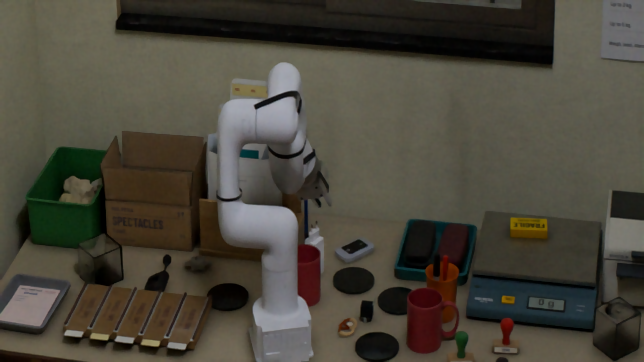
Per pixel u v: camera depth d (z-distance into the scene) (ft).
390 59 13.504
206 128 14.319
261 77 13.972
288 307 12.406
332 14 13.662
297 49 13.768
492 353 12.228
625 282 12.399
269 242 12.235
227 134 12.133
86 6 14.318
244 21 13.959
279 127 12.008
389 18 13.503
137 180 13.744
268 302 12.429
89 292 13.326
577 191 13.301
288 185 12.695
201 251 13.773
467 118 13.437
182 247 13.855
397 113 13.645
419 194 13.824
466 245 13.248
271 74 12.240
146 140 14.223
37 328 13.010
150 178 13.695
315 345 12.573
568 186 13.315
